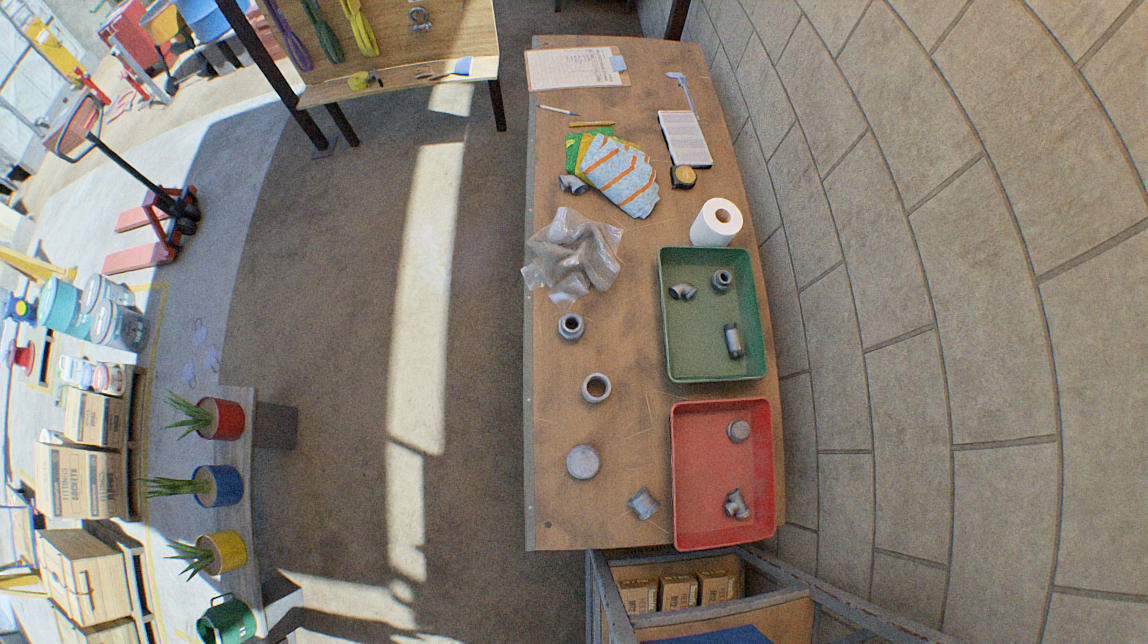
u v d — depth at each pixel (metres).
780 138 0.955
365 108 2.160
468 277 1.851
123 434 1.448
